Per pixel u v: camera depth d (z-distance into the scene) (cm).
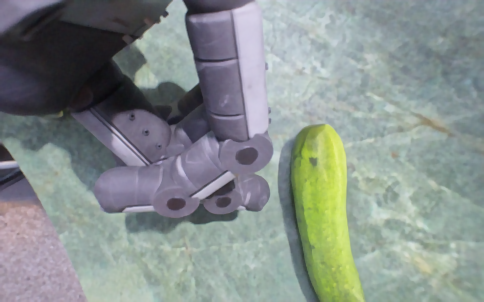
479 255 23.2
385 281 23.9
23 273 114.1
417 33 23.6
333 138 20.4
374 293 24.0
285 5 24.9
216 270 25.7
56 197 27.6
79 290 111.7
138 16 9.3
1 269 114.9
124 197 11.2
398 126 23.8
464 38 23.3
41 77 8.1
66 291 112.3
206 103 9.5
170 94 26.2
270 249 25.1
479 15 23.3
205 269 25.8
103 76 11.0
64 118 27.5
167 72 26.2
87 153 27.2
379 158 23.9
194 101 15.7
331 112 24.4
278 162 25.0
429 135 23.5
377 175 24.0
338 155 20.4
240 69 8.2
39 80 8.2
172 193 11.4
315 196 20.2
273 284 25.0
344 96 24.3
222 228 25.6
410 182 23.7
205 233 25.8
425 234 23.5
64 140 27.5
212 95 8.9
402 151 23.7
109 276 26.9
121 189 11.2
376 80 24.0
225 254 25.6
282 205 24.9
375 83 24.0
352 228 24.2
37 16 5.2
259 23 7.7
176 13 26.1
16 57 7.2
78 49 8.5
